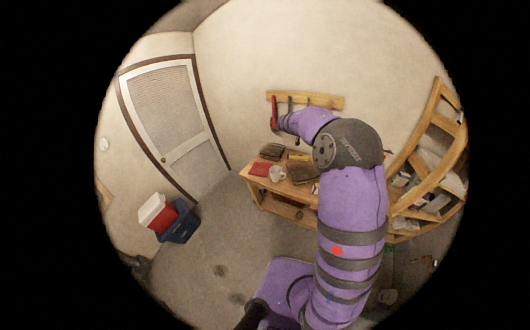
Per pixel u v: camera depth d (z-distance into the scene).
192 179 1.196
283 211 1.091
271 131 0.956
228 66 0.643
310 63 0.466
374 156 0.074
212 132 1.336
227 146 1.480
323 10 0.188
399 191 0.541
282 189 0.633
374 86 0.384
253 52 0.513
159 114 0.588
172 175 0.886
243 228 1.125
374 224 0.061
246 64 0.596
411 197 0.326
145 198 0.544
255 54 0.522
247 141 1.198
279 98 0.695
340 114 0.603
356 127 0.081
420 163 0.321
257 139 1.104
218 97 0.924
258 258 0.855
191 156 1.125
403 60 0.179
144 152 0.516
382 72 0.305
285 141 0.964
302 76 0.542
